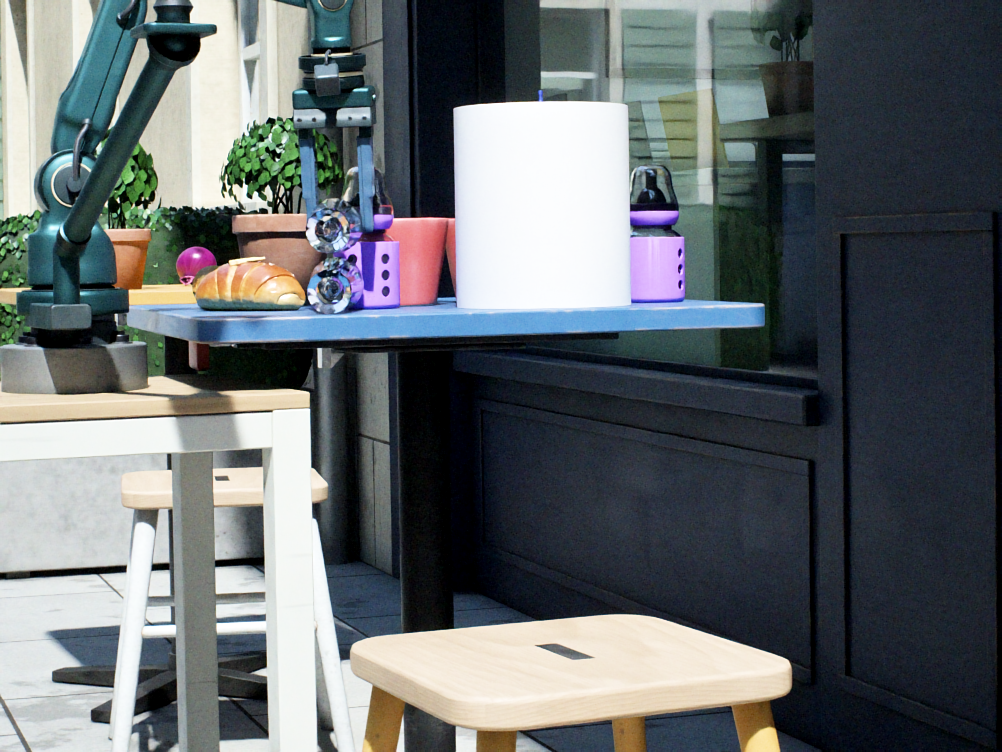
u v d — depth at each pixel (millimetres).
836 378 3320
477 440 5052
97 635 4575
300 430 2082
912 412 3116
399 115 5204
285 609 2078
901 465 3149
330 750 3494
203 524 2392
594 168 2233
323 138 2516
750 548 3685
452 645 1960
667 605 4029
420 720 2429
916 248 3095
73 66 10339
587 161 2229
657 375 3960
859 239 3255
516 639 1985
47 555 5393
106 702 3759
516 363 4666
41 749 3517
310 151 2227
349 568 5502
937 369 3047
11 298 3905
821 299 3376
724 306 2235
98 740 3581
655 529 4075
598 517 4352
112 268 2166
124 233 3744
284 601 2077
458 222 2283
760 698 1821
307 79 2203
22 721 3731
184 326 2173
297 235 2492
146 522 3281
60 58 10998
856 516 3282
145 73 1834
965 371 2975
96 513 5429
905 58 3111
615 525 4266
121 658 3262
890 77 3154
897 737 3173
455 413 5101
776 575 3592
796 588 3523
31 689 4008
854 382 3280
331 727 3643
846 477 3308
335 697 3300
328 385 5563
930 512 3073
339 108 2207
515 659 1889
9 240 5377
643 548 4133
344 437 5585
